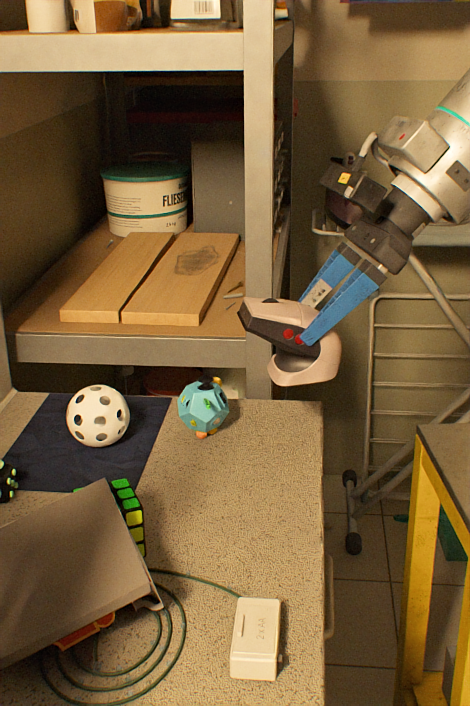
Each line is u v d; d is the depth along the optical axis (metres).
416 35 2.037
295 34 2.063
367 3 2.019
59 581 0.648
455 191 0.799
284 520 0.818
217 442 0.968
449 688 1.416
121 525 0.685
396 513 2.362
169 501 0.853
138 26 1.060
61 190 1.518
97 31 0.978
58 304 1.219
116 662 0.643
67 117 1.543
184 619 0.683
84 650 0.656
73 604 0.621
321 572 0.743
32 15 1.035
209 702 0.605
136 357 1.106
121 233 1.575
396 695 1.517
